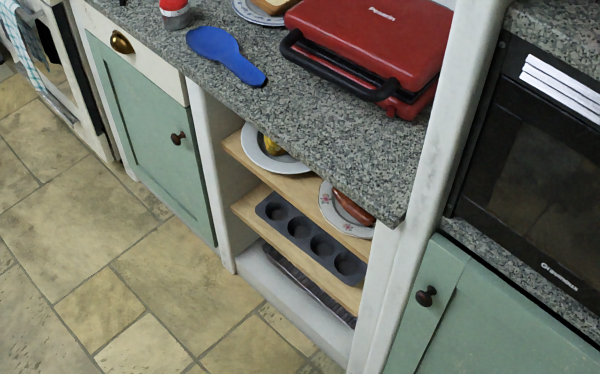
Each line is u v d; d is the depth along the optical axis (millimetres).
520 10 567
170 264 1870
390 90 935
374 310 1216
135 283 1823
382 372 1377
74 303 1773
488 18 572
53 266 1857
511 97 649
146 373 1635
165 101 1374
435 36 987
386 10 1034
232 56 1120
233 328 1733
